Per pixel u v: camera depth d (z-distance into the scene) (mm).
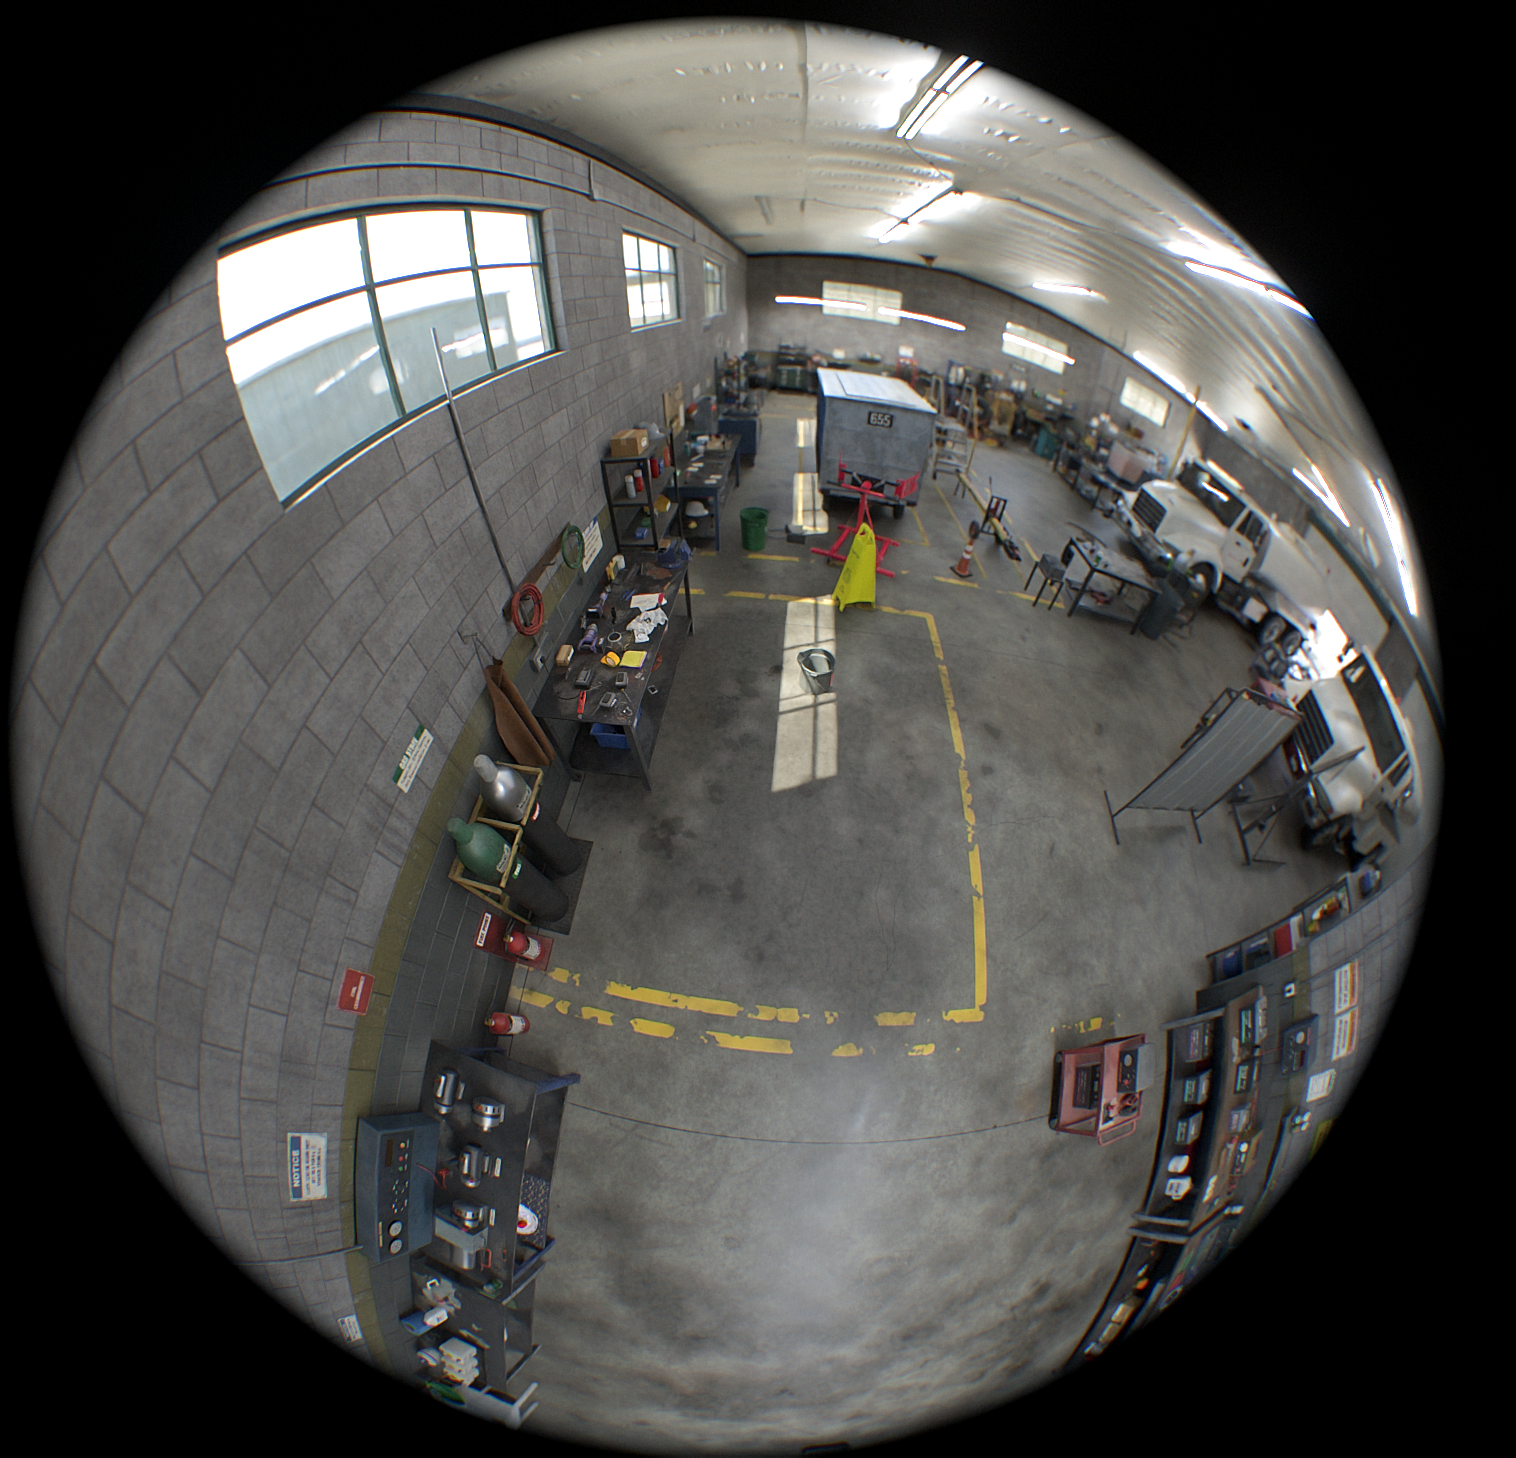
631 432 3100
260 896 841
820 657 3920
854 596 4501
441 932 1880
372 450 1090
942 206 2100
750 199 2791
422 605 1628
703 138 1076
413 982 1608
